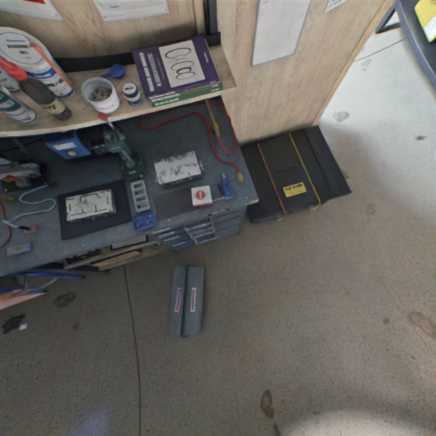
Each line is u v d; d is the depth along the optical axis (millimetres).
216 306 1795
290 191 1670
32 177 1110
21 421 1663
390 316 1771
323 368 1676
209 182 1124
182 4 895
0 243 1049
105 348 1728
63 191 1117
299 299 1804
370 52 2486
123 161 1128
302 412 1615
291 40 1136
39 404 1673
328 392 1643
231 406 1620
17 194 1113
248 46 1096
